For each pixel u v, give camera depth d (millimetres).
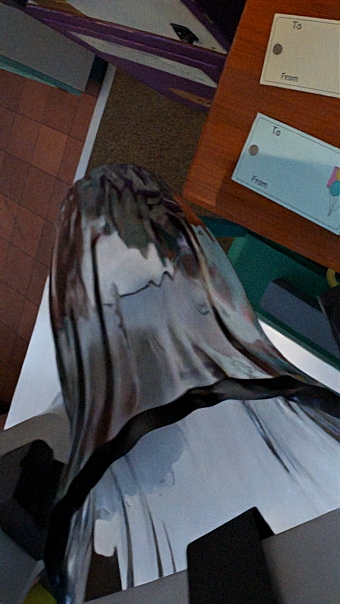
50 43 1195
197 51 573
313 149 333
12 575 82
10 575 82
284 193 345
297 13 332
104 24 631
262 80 346
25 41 1119
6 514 81
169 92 1094
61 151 1574
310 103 333
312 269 1090
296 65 334
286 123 342
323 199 333
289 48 335
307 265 1094
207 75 684
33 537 84
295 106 338
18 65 1140
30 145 1638
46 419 389
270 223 353
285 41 336
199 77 726
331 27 320
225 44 486
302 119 337
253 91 352
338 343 83
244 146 357
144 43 654
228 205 368
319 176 333
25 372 608
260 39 346
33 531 83
